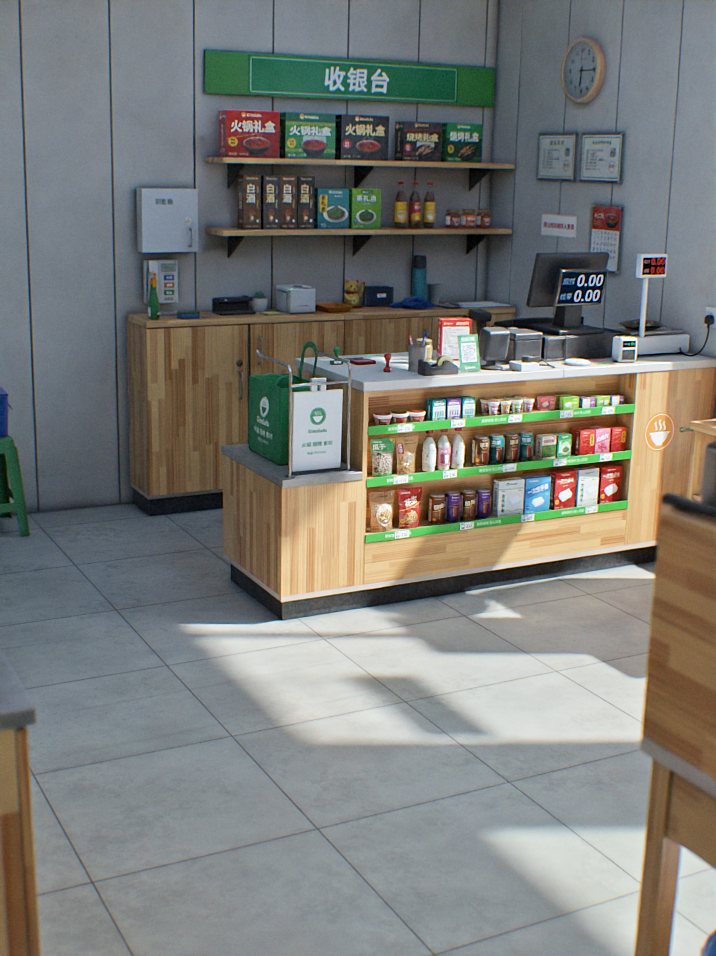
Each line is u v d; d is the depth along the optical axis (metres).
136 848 3.137
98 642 4.472
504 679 4.230
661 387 5.278
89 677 4.168
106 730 3.784
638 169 5.752
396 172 6.564
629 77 5.742
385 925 2.841
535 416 5.003
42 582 5.087
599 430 5.206
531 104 6.437
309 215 6.192
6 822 1.976
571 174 6.183
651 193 5.689
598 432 5.206
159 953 2.719
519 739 3.788
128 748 3.672
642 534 5.418
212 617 4.744
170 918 2.848
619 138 5.834
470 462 5.053
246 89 6.064
